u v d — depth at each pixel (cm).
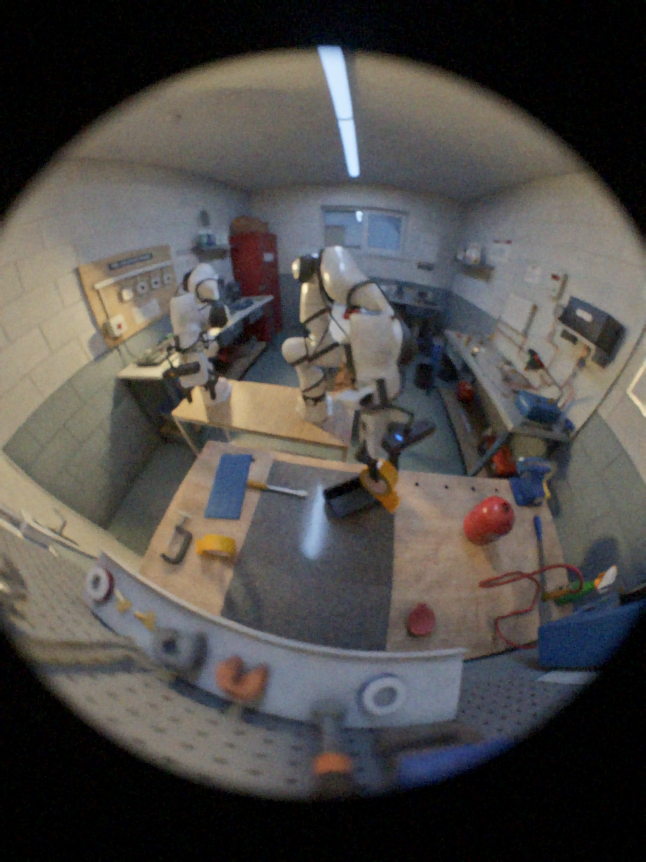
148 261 123.6
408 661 14.0
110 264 90.7
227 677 10.8
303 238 274.6
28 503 31.5
